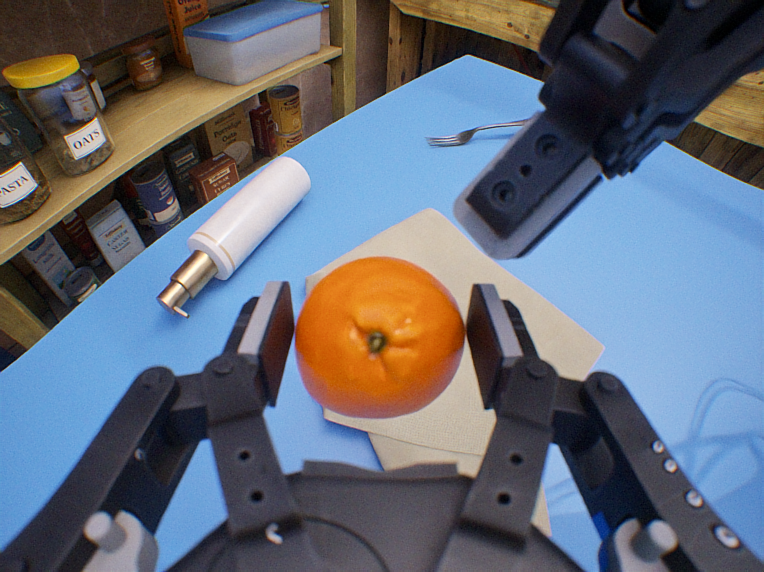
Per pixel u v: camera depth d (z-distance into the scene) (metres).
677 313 0.381
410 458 0.284
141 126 0.602
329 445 0.298
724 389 0.321
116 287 0.384
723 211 0.510
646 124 0.078
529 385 0.089
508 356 0.099
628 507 0.067
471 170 0.517
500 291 0.393
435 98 0.647
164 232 0.798
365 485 0.070
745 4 0.058
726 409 0.308
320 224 0.445
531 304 0.384
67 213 0.484
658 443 0.071
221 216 0.371
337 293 0.123
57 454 0.269
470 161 0.530
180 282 0.340
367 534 0.061
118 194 0.866
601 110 0.068
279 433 0.302
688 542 0.053
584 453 0.092
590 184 0.101
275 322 0.114
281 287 0.125
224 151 0.965
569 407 0.089
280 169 0.418
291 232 0.437
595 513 0.078
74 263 0.891
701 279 0.415
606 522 0.074
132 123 0.612
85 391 0.309
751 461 0.277
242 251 0.377
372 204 0.468
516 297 0.389
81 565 0.055
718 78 0.064
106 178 0.519
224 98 0.651
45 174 0.528
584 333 0.364
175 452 0.093
